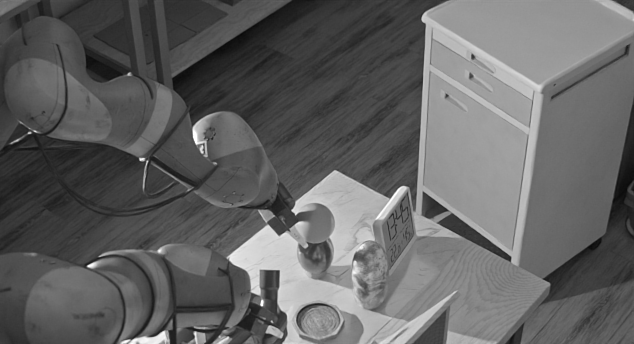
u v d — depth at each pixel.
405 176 3.928
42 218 3.789
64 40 1.826
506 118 3.037
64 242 3.699
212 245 3.680
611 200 3.502
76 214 3.802
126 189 3.896
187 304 1.697
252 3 4.395
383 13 4.724
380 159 3.999
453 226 3.612
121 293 1.480
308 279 2.375
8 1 3.180
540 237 3.296
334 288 2.354
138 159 4.019
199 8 4.360
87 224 3.764
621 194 3.840
